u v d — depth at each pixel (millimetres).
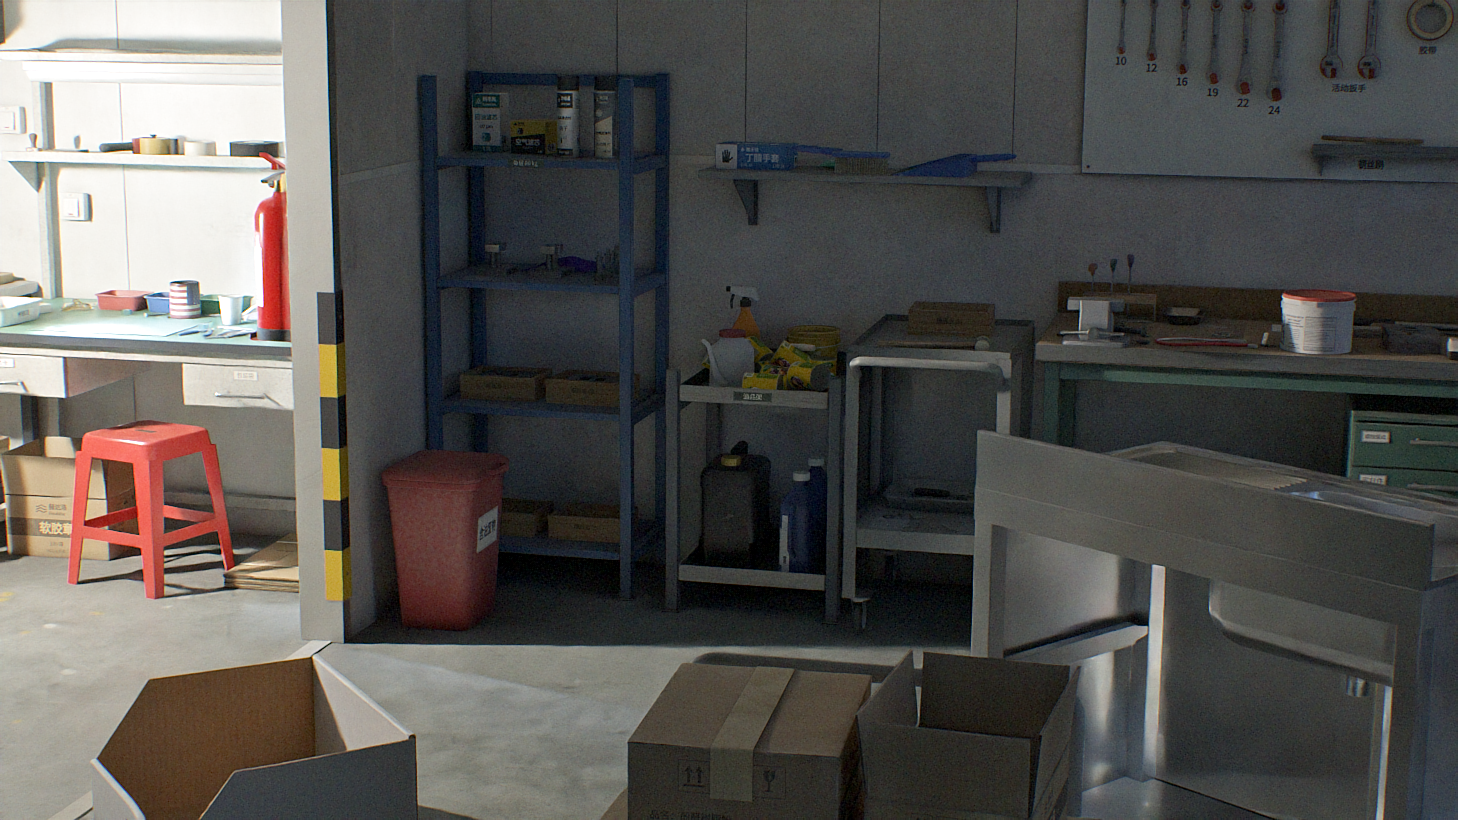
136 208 6909
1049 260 6243
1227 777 4198
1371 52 5882
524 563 6693
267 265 5807
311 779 4159
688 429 6602
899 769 2396
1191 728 4218
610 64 6447
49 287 6977
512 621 6080
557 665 5689
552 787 4821
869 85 6273
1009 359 5674
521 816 4652
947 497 6295
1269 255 6092
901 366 5661
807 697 2586
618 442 6665
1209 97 6032
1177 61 6035
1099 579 4107
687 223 6481
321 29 5548
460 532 5898
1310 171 6004
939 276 6328
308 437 5772
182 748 4668
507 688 5499
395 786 4256
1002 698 2625
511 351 6693
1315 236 6052
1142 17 6035
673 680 2645
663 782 2430
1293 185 6041
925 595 6371
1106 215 6180
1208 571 3466
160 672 5607
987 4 6149
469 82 6518
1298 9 5932
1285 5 5913
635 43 6416
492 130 6369
